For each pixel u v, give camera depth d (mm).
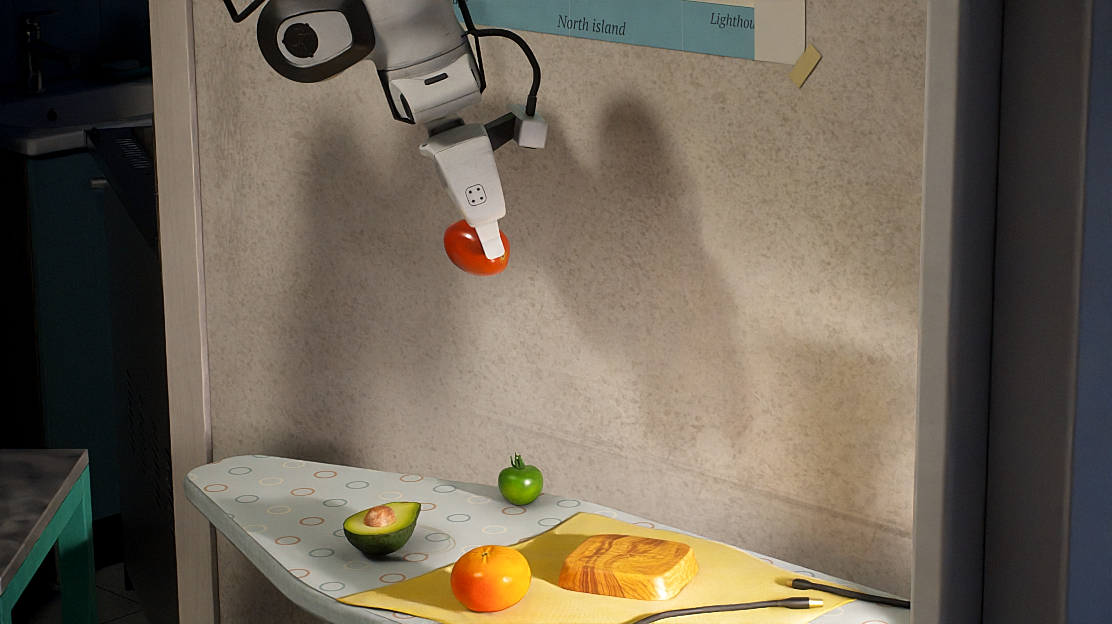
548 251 2695
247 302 3060
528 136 2395
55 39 5100
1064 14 1165
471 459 2840
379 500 2670
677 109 2534
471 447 2836
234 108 3006
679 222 2560
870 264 2406
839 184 2413
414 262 2842
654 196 2577
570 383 2710
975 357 1220
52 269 4628
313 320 2982
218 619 3217
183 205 3091
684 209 2553
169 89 3066
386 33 2362
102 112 5031
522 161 2696
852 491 2474
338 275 2936
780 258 2480
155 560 4302
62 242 4633
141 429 4338
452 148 2348
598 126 2611
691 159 2534
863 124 2380
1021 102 1189
